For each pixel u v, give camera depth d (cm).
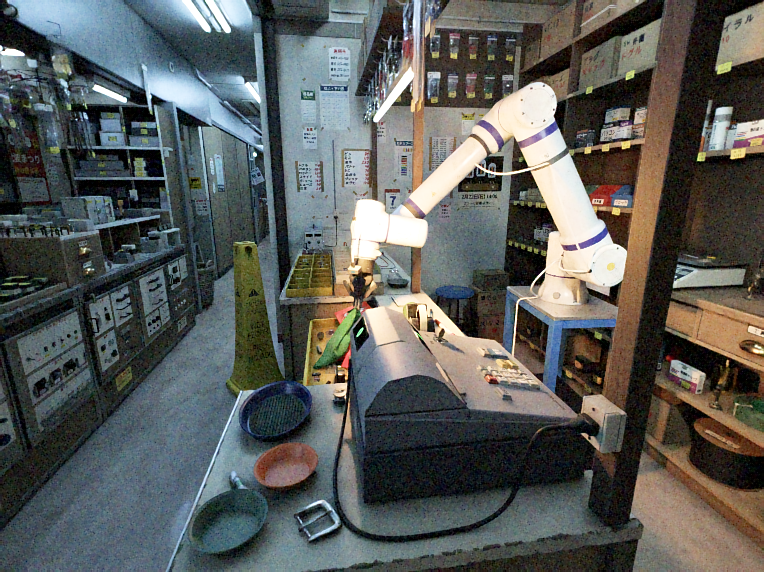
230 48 359.8
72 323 181.1
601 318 142.9
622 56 188.9
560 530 51.0
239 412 73.3
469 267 317.0
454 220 305.3
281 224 285.8
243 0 247.9
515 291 175.1
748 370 163.3
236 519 52.5
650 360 45.7
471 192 301.7
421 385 52.2
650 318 44.2
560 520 52.5
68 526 142.4
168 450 182.7
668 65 39.3
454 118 286.1
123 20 266.9
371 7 182.7
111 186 338.3
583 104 231.3
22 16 176.5
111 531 140.2
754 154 145.5
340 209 289.9
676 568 125.9
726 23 146.5
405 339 64.6
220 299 427.5
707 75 38.1
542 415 56.6
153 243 284.2
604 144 200.7
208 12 275.9
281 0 231.9
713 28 37.1
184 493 157.1
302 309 158.9
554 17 242.0
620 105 214.8
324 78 266.5
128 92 293.0
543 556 52.0
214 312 383.2
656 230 41.6
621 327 46.9
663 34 39.7
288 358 161.9
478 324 297.7
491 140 135.3
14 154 363.9
